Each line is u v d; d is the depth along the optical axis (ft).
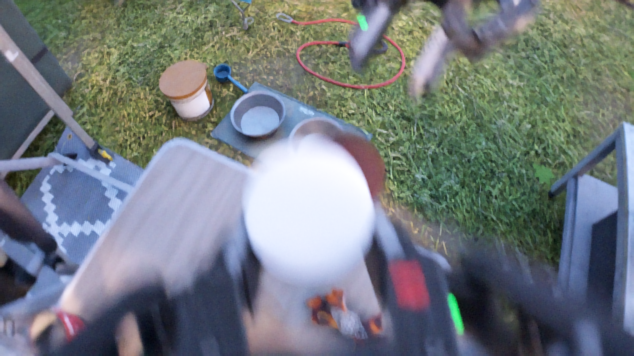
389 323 0.196
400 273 0.278
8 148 3.088
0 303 1.363
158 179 1.494
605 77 3.946
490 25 0.596
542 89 3.827
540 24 4.408
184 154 1.549
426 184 3.282
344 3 4.514
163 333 0.282
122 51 4.262
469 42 0.610
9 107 2.938
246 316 0.334
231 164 1.517
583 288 2.281
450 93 3.749
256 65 4.011
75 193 3.300
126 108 3.799
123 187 2.970
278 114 3.641
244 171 1.500
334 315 1.195
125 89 3.919
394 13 0.690
